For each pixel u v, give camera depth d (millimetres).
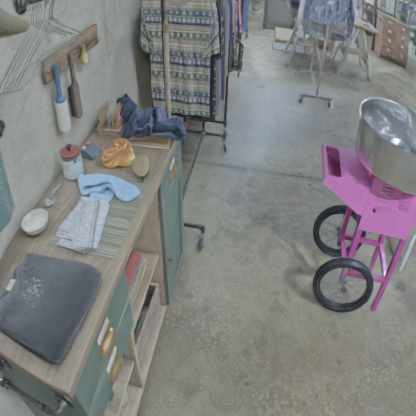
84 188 1189
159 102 1993
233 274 2029
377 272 2069
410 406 1374
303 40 3605
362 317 1829
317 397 1507
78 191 1193
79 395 758
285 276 2032
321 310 1864
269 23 6312
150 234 1476
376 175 1388
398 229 1531
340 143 3241
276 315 1834
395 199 1456
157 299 1645
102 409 917
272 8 6147
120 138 1471
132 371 1363
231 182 2713
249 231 2305
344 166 1584
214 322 1790
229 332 1751
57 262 904
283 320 1812
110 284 907
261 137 3267
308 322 1807
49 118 1167
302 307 1876
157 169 1309
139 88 2068
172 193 1553
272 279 2012
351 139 3312
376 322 1800
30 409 1059
